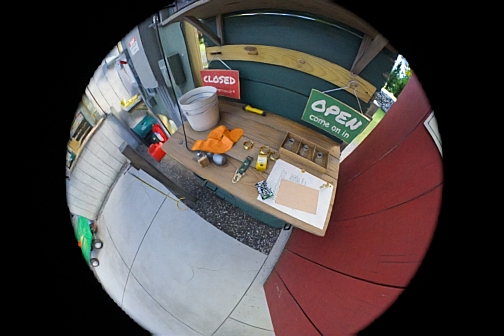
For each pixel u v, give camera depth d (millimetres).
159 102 927
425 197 85
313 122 518
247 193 453
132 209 1161
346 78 288
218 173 488
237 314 708
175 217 1198
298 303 343
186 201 1305
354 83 246
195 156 525
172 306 634
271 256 1064
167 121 1474
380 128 365
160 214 1192
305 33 221
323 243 528
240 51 383
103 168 1027
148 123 1361
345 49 198
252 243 1131
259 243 1134
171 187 827
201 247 1072
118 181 1339
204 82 583
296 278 532
